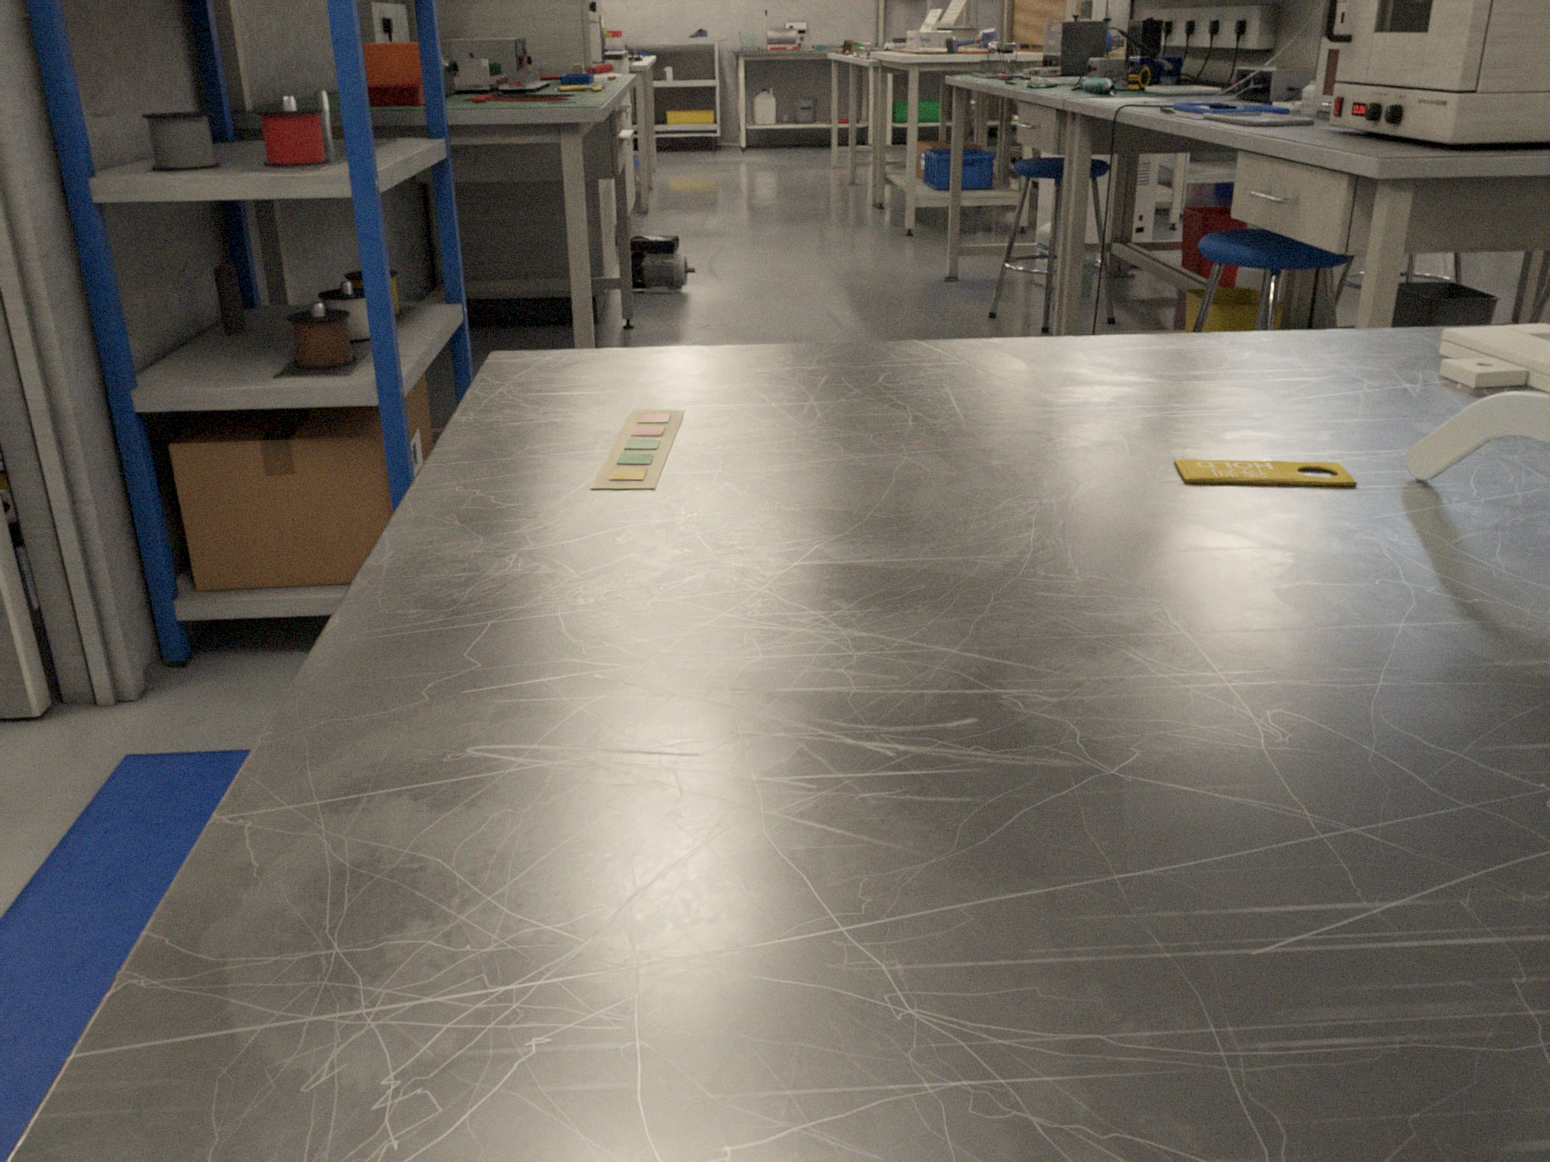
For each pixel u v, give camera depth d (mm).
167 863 1728
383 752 291
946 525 417
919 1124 191
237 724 2079
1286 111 2892
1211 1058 202
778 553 397
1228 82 4066
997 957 224
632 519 426
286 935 232
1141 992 216
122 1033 210
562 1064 203
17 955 1559
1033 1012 212
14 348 1921
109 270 2028
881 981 219
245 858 254
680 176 9583
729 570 385
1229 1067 200
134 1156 187
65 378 1954
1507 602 357
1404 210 2038
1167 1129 189
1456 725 296
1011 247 4742
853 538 408
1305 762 282
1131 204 5493
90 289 2023
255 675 2236
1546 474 456
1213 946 226
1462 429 431
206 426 2261
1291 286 3914
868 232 6887
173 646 2253
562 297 4810
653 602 365
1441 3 2062
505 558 396
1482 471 460
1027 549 398
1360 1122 190
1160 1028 208
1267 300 2858
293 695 316
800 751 289
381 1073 201
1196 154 7739
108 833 1794
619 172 4170
